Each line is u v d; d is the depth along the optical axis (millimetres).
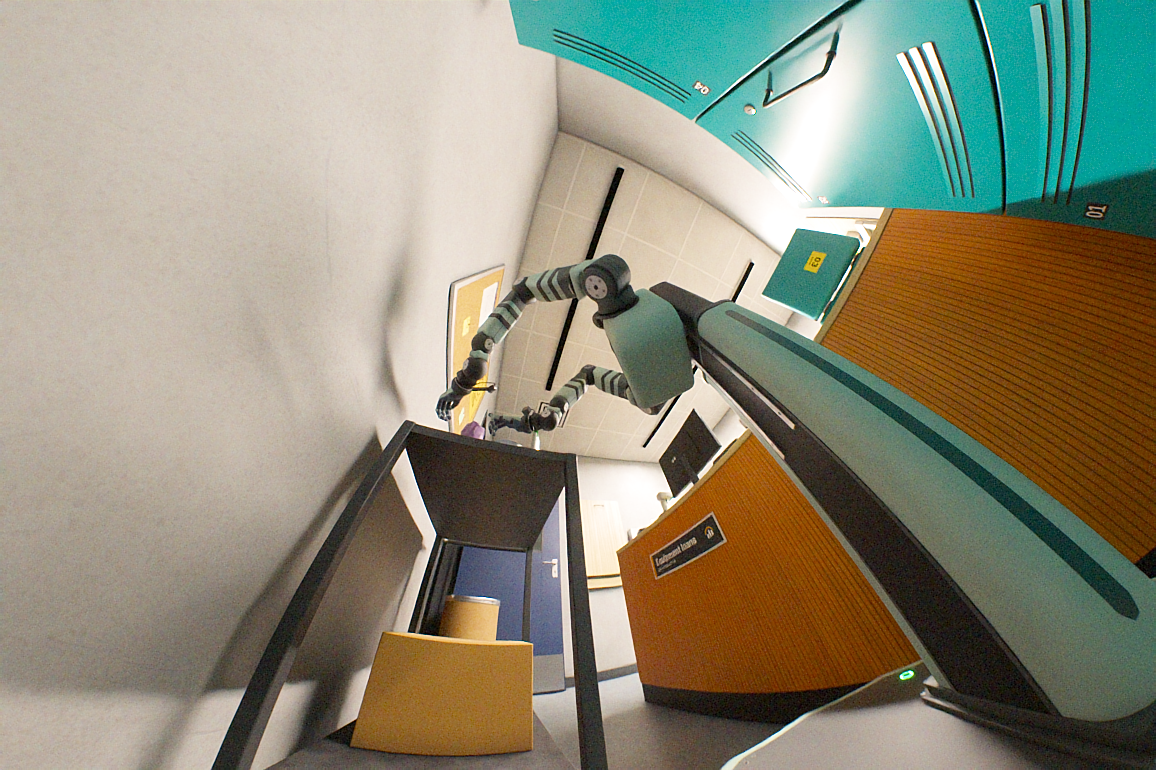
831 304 653
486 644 307
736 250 2006
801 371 220
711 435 1096
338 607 238
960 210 156
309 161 132
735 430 3016
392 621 434
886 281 396
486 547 876
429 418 719
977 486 56
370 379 367
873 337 426
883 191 263
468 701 208
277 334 161
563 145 1426
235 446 115
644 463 3606
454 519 679
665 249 1956
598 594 1742
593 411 2884
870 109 152
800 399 212
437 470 518
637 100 821
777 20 119
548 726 489
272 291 144
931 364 284
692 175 1399
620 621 1556
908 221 326
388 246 326
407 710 158
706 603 666
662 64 272
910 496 92
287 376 182
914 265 324
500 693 237
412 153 283
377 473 328
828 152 279
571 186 1603
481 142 490
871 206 321
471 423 601
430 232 447
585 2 178
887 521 111
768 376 262
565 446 3184
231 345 109
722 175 1210
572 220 1750
